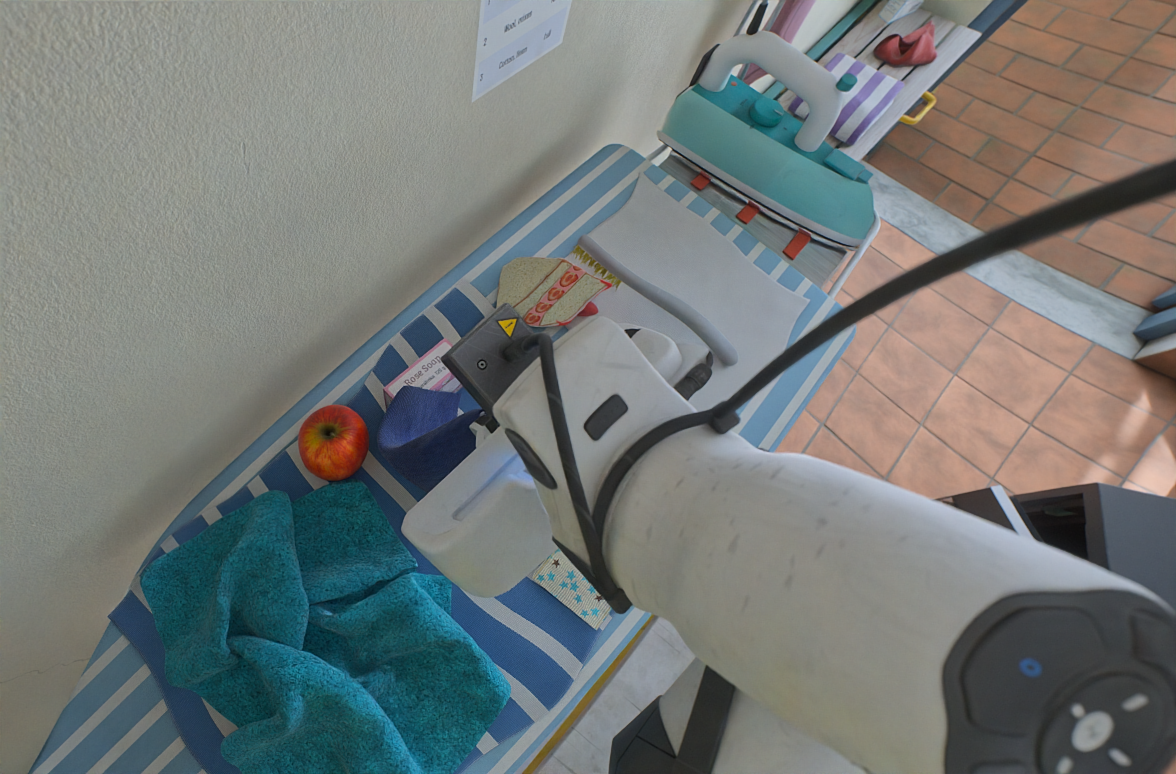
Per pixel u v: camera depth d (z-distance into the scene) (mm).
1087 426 1470
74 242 267
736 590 156
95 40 207
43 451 357
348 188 408
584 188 628
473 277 589
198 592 487
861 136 1179
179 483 538
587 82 552
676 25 607
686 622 179
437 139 442
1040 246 1659
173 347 391
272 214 368
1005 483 1419
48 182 234
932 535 126
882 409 1486
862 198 566
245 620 466
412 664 464
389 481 523
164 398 425
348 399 548
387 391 488
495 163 545
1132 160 1755
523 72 454
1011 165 1760
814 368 560
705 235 608
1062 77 1869
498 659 477
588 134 658
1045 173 1746
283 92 296
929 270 103
